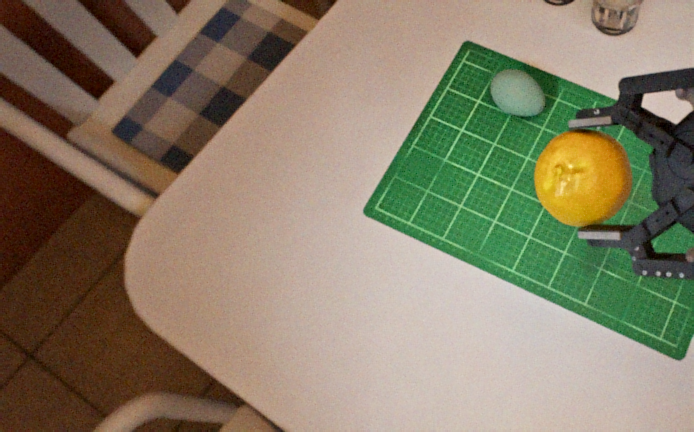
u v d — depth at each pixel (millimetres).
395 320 781
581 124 451
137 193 925
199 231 823
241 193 842
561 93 893
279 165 856
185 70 1201
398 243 816
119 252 1560
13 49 1024
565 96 891
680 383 753
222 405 990
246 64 1206
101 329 1492
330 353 766
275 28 1236
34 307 1511
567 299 787
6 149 1354
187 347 769
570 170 448
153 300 790
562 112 882
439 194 838
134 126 1159
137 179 1167
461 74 904
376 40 929
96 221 1589
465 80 900
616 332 773
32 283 1532
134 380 1450
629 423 737
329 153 863
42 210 1510
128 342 1481
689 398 747
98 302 1515
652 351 767
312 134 873
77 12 1090
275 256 810
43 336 1486
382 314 783
